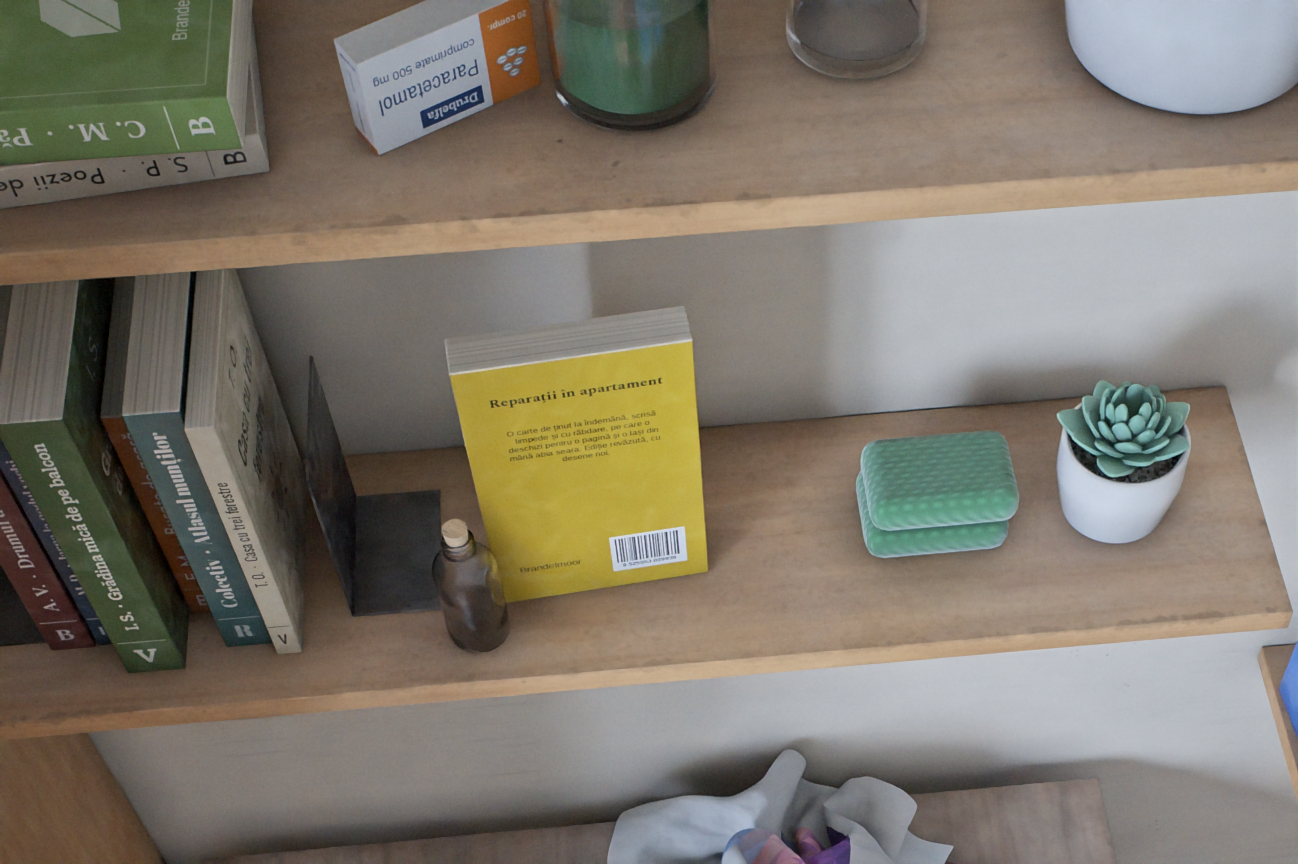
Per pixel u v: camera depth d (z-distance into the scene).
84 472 1.006
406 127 0.870
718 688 1.541
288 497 1.173
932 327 1.212
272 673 1.164
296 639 1.160
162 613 1.124
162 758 1.541
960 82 0.900
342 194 0.860
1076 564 1.210
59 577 1.116
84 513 1.033
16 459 0.992
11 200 0.850
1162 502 1.179
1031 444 1.261
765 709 1.575
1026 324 1.219
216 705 1.153
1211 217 1.157
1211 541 1.220
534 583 1.180
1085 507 1.186
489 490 1.098
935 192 0.866
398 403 1.219
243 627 1.158
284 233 0.847
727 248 1.136
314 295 1.133
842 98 0.894
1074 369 1.260
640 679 1.177
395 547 1.212
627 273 1.145
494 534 1.132
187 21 0.843
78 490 1.017
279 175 0.866
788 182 0.865
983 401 1.278
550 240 0.866
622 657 1.171
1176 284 1.203
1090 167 0.871
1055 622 1.186
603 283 1.150
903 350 1.227
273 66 0.904
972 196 0.870
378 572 1.202
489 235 0.859
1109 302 1.210
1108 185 0.873
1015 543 1.218
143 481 1.077
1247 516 1.230
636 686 1.526
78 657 1.170
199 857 1.683
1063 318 1.218
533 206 0.856
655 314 1.036
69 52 0.832
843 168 0.870
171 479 1.037
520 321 1.169
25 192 0.848
